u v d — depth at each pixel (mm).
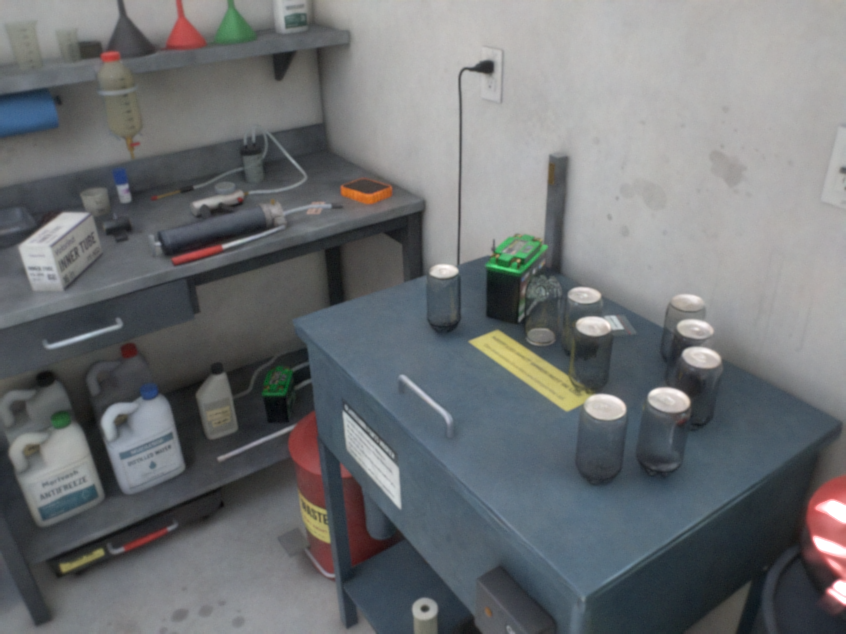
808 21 1009
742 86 1124
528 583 982
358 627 1869
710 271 1283
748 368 1277
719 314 1295
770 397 1169
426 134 1912
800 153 1079
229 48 1910
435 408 1113
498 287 1370
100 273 1666
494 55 1583
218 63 2132
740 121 1146
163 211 1991
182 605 1941
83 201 1959
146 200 2070
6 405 2005
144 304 1681
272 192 2094
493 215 1773
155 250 1724
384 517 1519
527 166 1612
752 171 1155
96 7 1894
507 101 1602
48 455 1861
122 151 2082
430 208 2007
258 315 2565
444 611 1700
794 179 1099
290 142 2347
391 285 2348
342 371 1296
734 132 1161
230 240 1806
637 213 1385
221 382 2163
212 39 2038
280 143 2329
